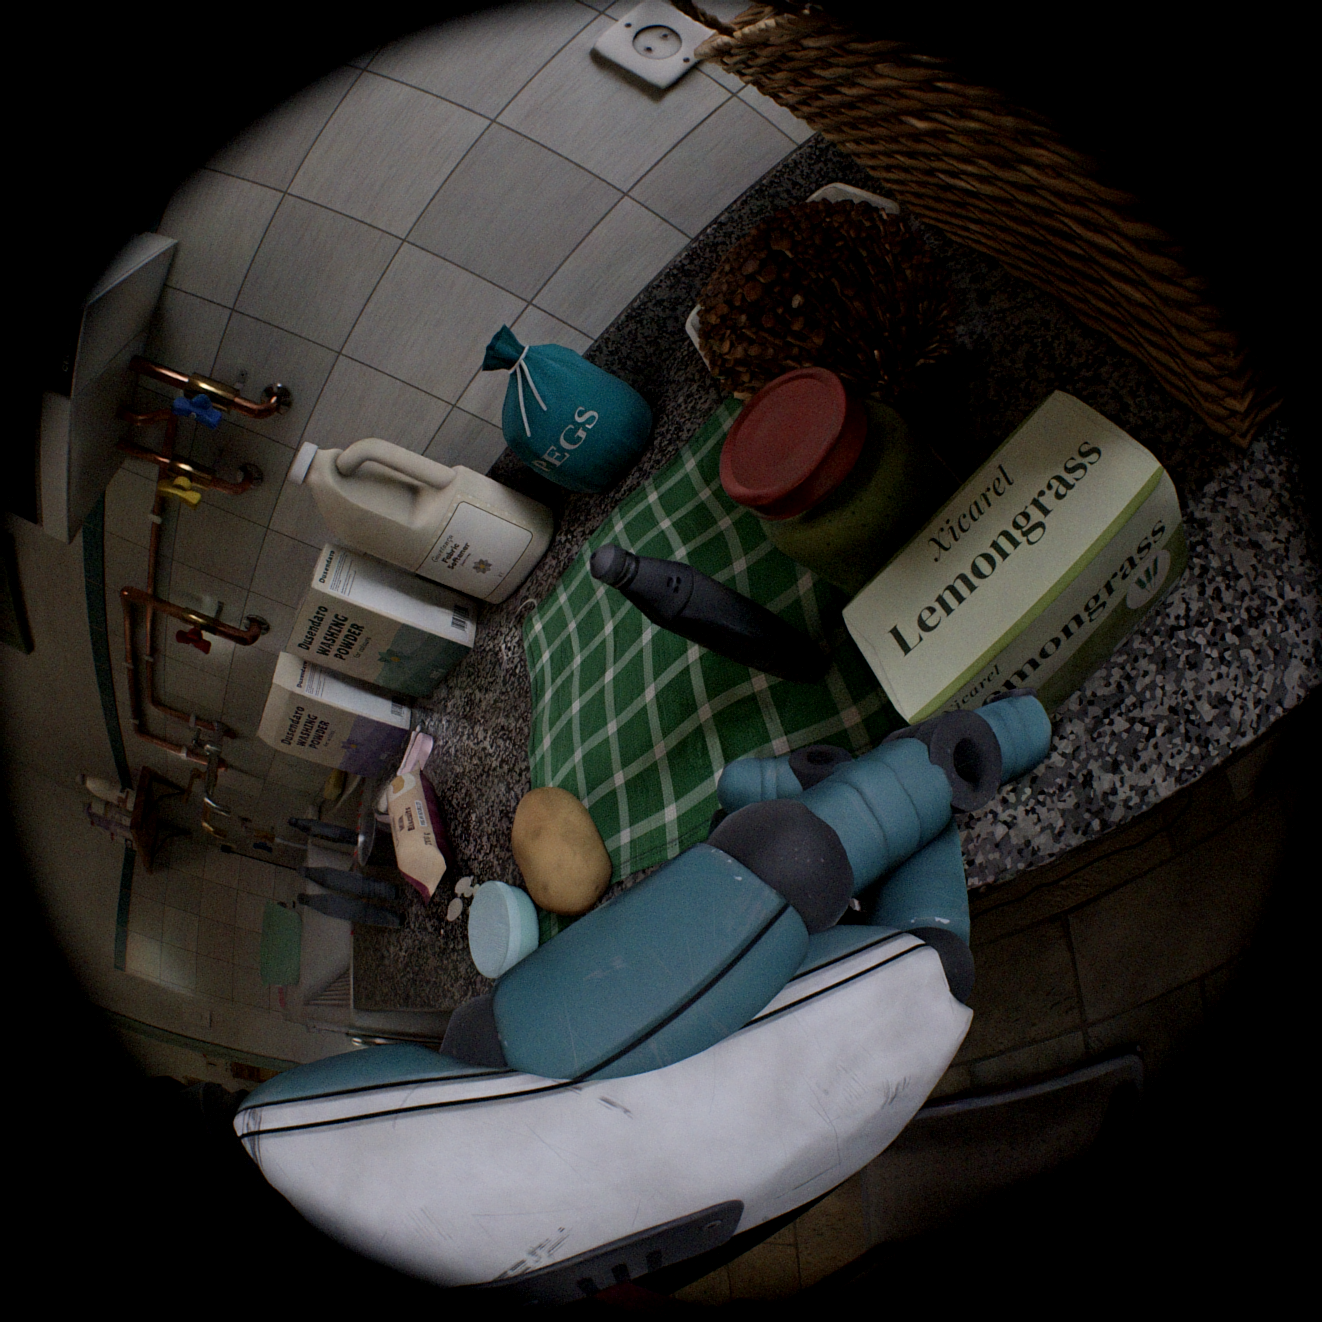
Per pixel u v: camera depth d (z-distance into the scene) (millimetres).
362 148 349
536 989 64
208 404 474
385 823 700
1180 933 627
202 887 1654
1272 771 406
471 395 612
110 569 691
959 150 152
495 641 679
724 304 269
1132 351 191
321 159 344
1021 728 95
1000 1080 763
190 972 1436
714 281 282
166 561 712
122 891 1386
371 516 558
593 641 505
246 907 1746
